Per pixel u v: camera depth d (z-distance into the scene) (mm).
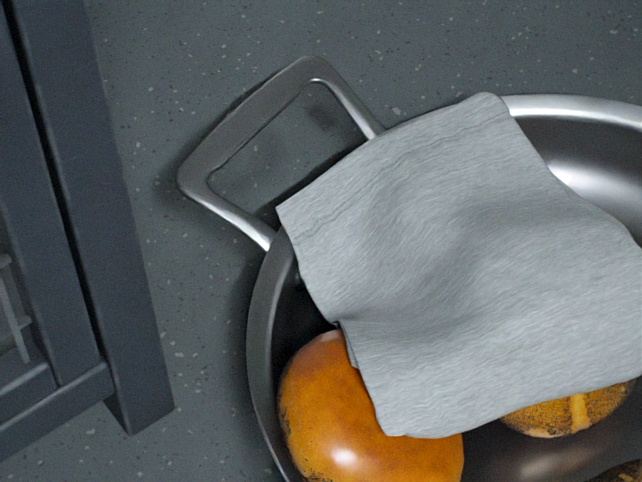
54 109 673
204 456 887
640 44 1041
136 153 1005
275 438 834
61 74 662
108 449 891
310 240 909
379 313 876
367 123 945
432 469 820
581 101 950
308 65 954
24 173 689
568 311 833
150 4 1075
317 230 912
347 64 1040
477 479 870
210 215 977
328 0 1071
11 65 641
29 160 685
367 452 802
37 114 679
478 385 825
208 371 917
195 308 940
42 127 683
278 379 878
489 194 900
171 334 931
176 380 914
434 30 1054
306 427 804
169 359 922
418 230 891
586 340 835
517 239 853
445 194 900
